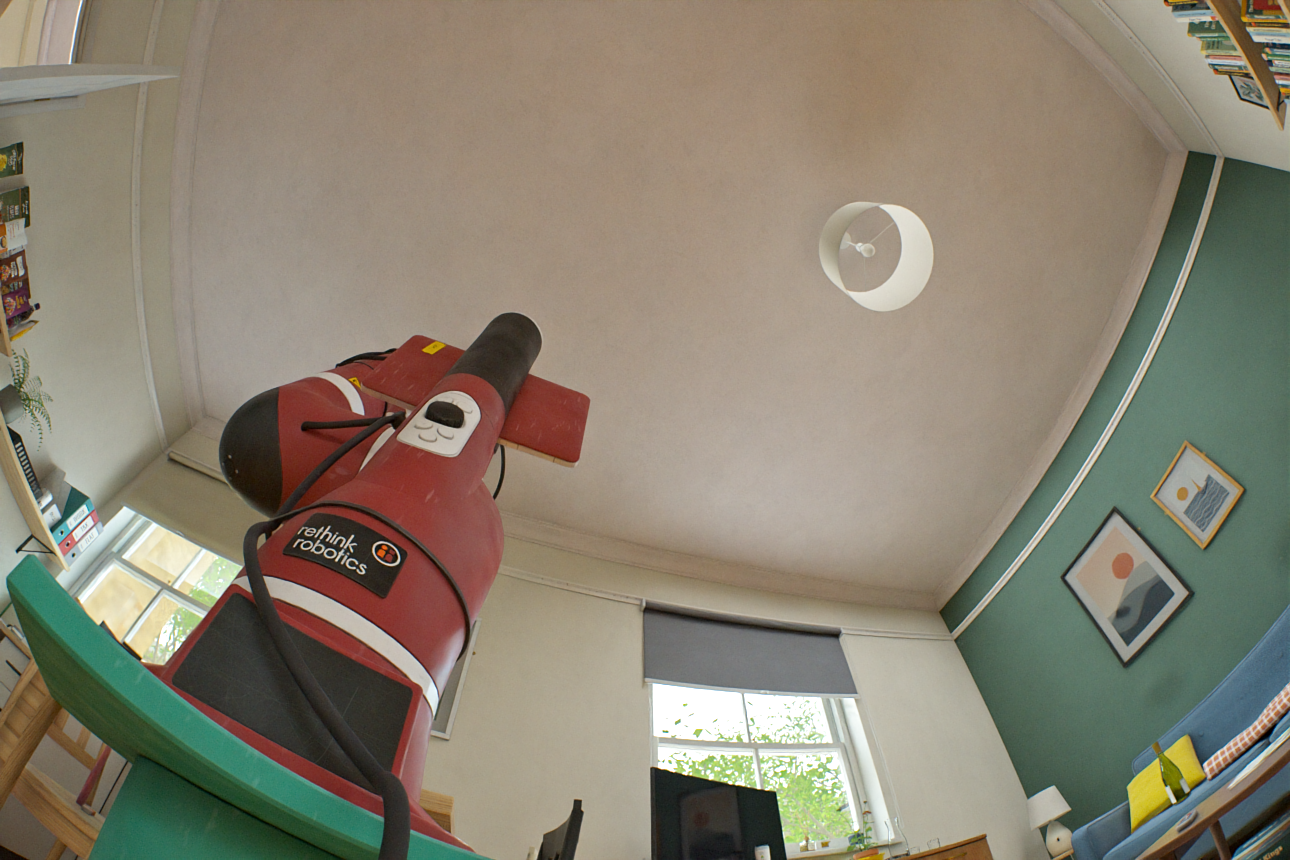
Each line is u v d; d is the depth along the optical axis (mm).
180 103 1544
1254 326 1188
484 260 2200
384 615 201
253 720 118
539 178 2020
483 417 415
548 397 595
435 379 525
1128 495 1976
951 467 2789
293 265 2157
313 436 375
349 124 1830
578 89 1825
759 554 3106
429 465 312
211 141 1759
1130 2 906
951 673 2776
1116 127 1649
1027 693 2246
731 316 2342
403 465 296
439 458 325
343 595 191
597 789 1705
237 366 2433
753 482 2820
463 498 328
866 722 2313
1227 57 598
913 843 1621
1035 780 1858
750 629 2778
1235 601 1087
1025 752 2040
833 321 2344
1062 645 2134
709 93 1832
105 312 1554
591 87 1821
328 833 85
